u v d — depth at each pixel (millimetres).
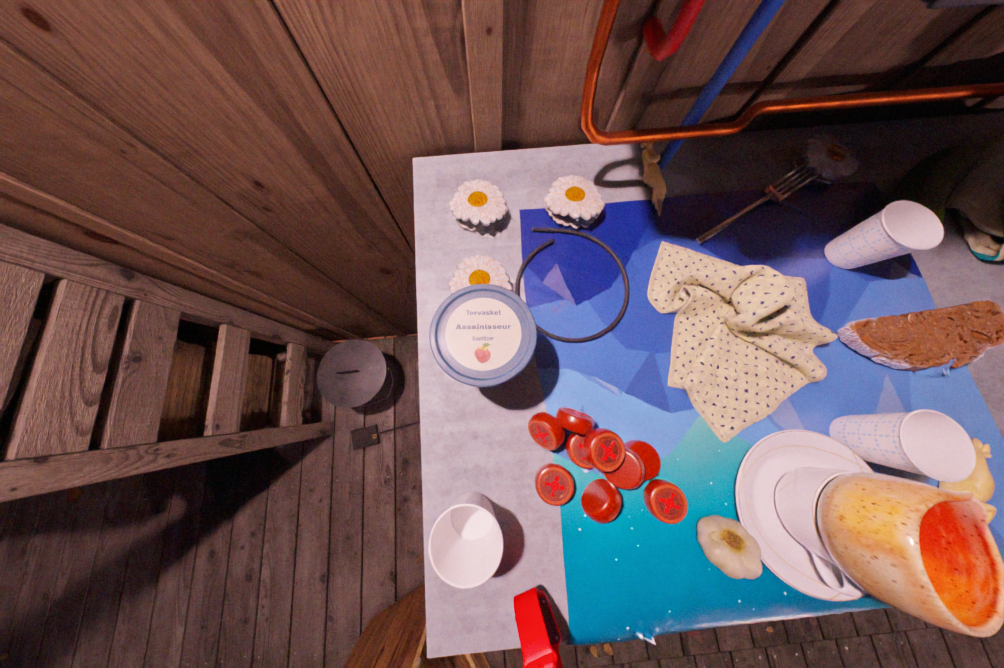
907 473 280
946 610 162
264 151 358
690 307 307
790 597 252
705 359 295
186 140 335
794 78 324
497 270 315
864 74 335
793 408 295
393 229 537
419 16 249
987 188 323
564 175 369
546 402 298
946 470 234
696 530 268
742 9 265
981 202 323
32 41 241
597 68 248
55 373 456
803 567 253
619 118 352
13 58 244
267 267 626
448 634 250
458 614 253
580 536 267
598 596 252
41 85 265
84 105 284
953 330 301
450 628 251
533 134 371
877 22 285
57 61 255
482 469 283
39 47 245
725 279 289
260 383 941
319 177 405
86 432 484
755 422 286
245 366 806
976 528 187
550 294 327
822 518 211
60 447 454
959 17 287
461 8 246
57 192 388
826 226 348
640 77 307
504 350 224
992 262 337
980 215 324
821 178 358
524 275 333
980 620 172
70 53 250
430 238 347
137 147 330
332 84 293
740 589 254
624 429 291
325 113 320
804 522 232
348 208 471
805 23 280
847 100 303
